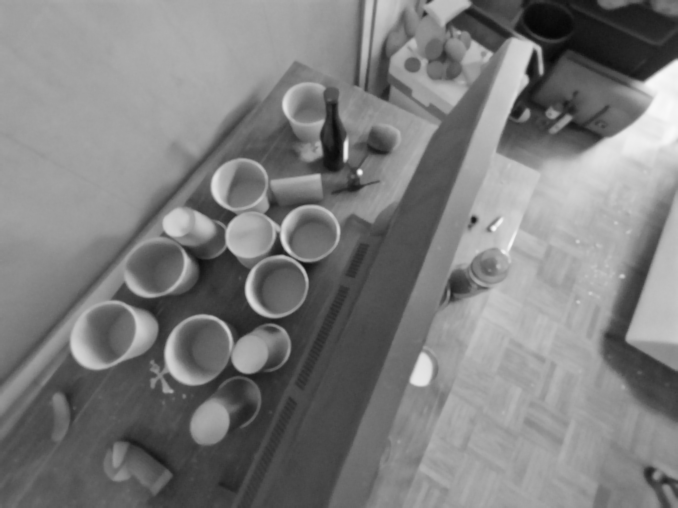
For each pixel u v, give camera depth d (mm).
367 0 931
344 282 293
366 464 137
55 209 485
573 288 1351
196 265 569
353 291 279
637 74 1449
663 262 1179
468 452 1165
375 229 493
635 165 1533
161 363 536
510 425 1194
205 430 414
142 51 466
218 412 420
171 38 493
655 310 1097
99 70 430
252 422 512
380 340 160
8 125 378
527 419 1200
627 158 1544
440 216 173
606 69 1411
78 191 501
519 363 1259
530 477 1145
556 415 1206
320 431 169
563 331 1298
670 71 1707
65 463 491
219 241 573
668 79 1691
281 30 703
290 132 674
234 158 654
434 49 1143
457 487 1133
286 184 548
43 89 388
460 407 1209
